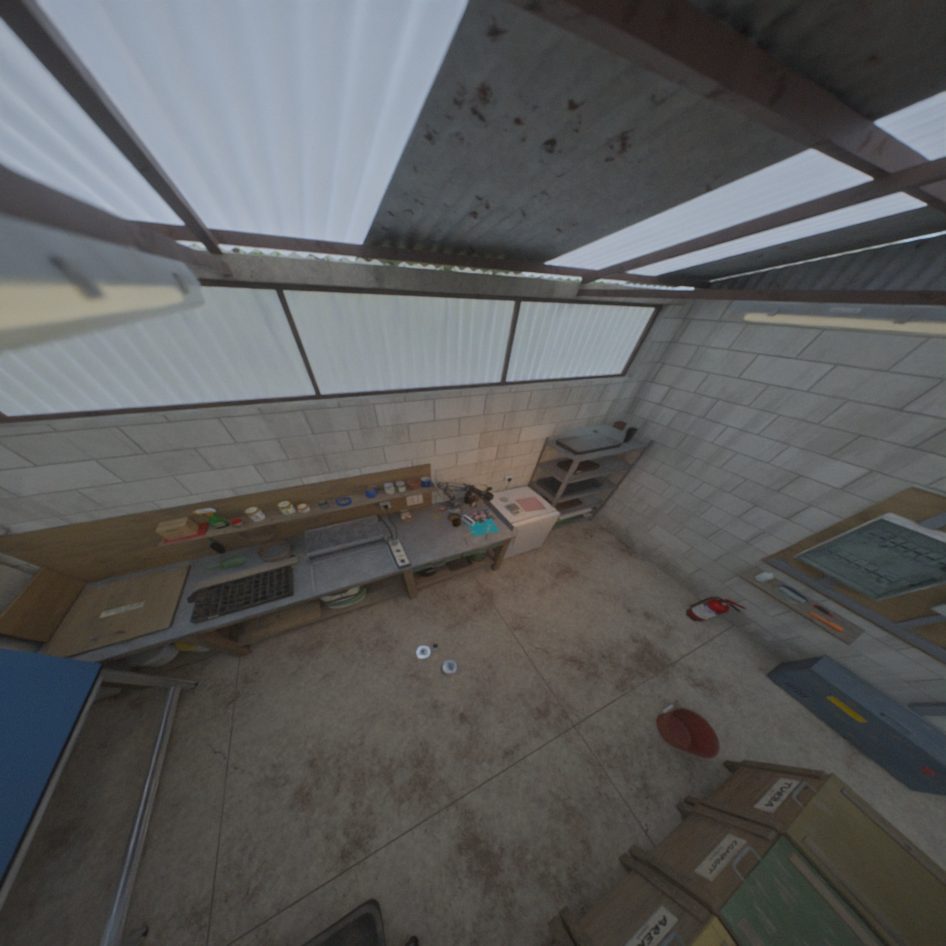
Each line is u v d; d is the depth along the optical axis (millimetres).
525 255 1424
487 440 2356
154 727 1825
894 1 415
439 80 520
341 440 1821
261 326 1316
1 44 442
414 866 1422
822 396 1696
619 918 1160
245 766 1694
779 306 990
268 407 1499
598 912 1229
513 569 3014
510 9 409
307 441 1734
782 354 1784
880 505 1626
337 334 1445
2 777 1004
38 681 1192
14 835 982
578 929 1181
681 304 2047
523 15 427
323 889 1357
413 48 468
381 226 1068
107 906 1297
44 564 1661
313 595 1866
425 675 2139
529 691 2080
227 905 1312
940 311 748
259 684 2046
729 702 2074
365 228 1063
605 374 2411
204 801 1573
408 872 1407
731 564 2443
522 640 2389
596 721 1947
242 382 1444
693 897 1100
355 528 2293
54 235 208
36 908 1286
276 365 1457
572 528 3600
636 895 1219
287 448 1718
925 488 1491
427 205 920
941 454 1420
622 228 1141
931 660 1658
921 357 1383
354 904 1327
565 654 2309
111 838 1455
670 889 1154
